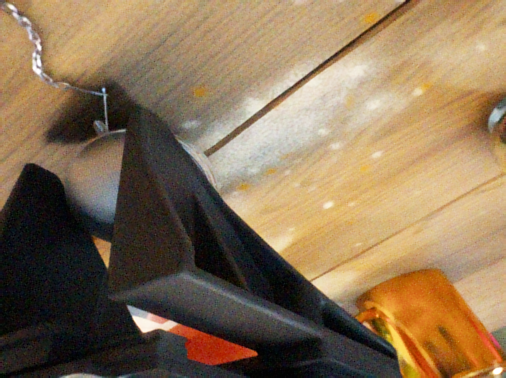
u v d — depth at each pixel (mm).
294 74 198
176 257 110
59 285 175
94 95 178
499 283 559
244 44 178
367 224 331
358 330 166
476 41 213
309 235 319
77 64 165
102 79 173
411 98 232
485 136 281
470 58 221
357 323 165
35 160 195
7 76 161
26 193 180
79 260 186
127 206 133
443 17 195
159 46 169
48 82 165
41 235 178
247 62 186
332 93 214
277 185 260
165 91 186
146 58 171
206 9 162
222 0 161
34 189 183
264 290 163
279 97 209
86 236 193
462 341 395
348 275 399
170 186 153
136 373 108
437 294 422
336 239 336
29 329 125
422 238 379
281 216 288
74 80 170
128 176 141
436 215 352
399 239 368
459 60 220
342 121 232
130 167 144
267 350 147
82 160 174
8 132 180
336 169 264
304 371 146
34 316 163
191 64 179
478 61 224
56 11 148
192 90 189
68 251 183
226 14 166
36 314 164
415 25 195
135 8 154
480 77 234
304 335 139
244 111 207
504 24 209
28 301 164
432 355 394
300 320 134
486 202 359
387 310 426
